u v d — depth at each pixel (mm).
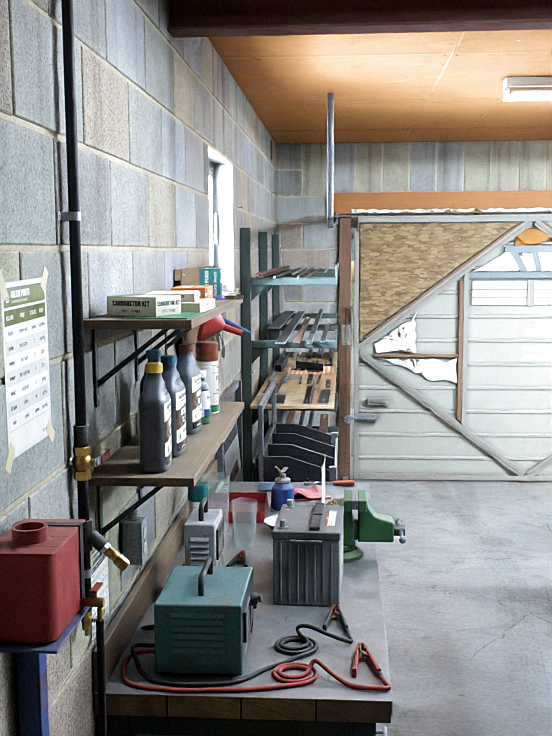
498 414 7332
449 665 4118
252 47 3745
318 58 3973
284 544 2411
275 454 4016
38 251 1611
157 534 2638
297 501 3435
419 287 7218
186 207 3106
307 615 2363
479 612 4717
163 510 2724
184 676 2029
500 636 4424
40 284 1612
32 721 1490
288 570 2416
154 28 2597
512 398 7309
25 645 1319
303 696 1935
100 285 2011
